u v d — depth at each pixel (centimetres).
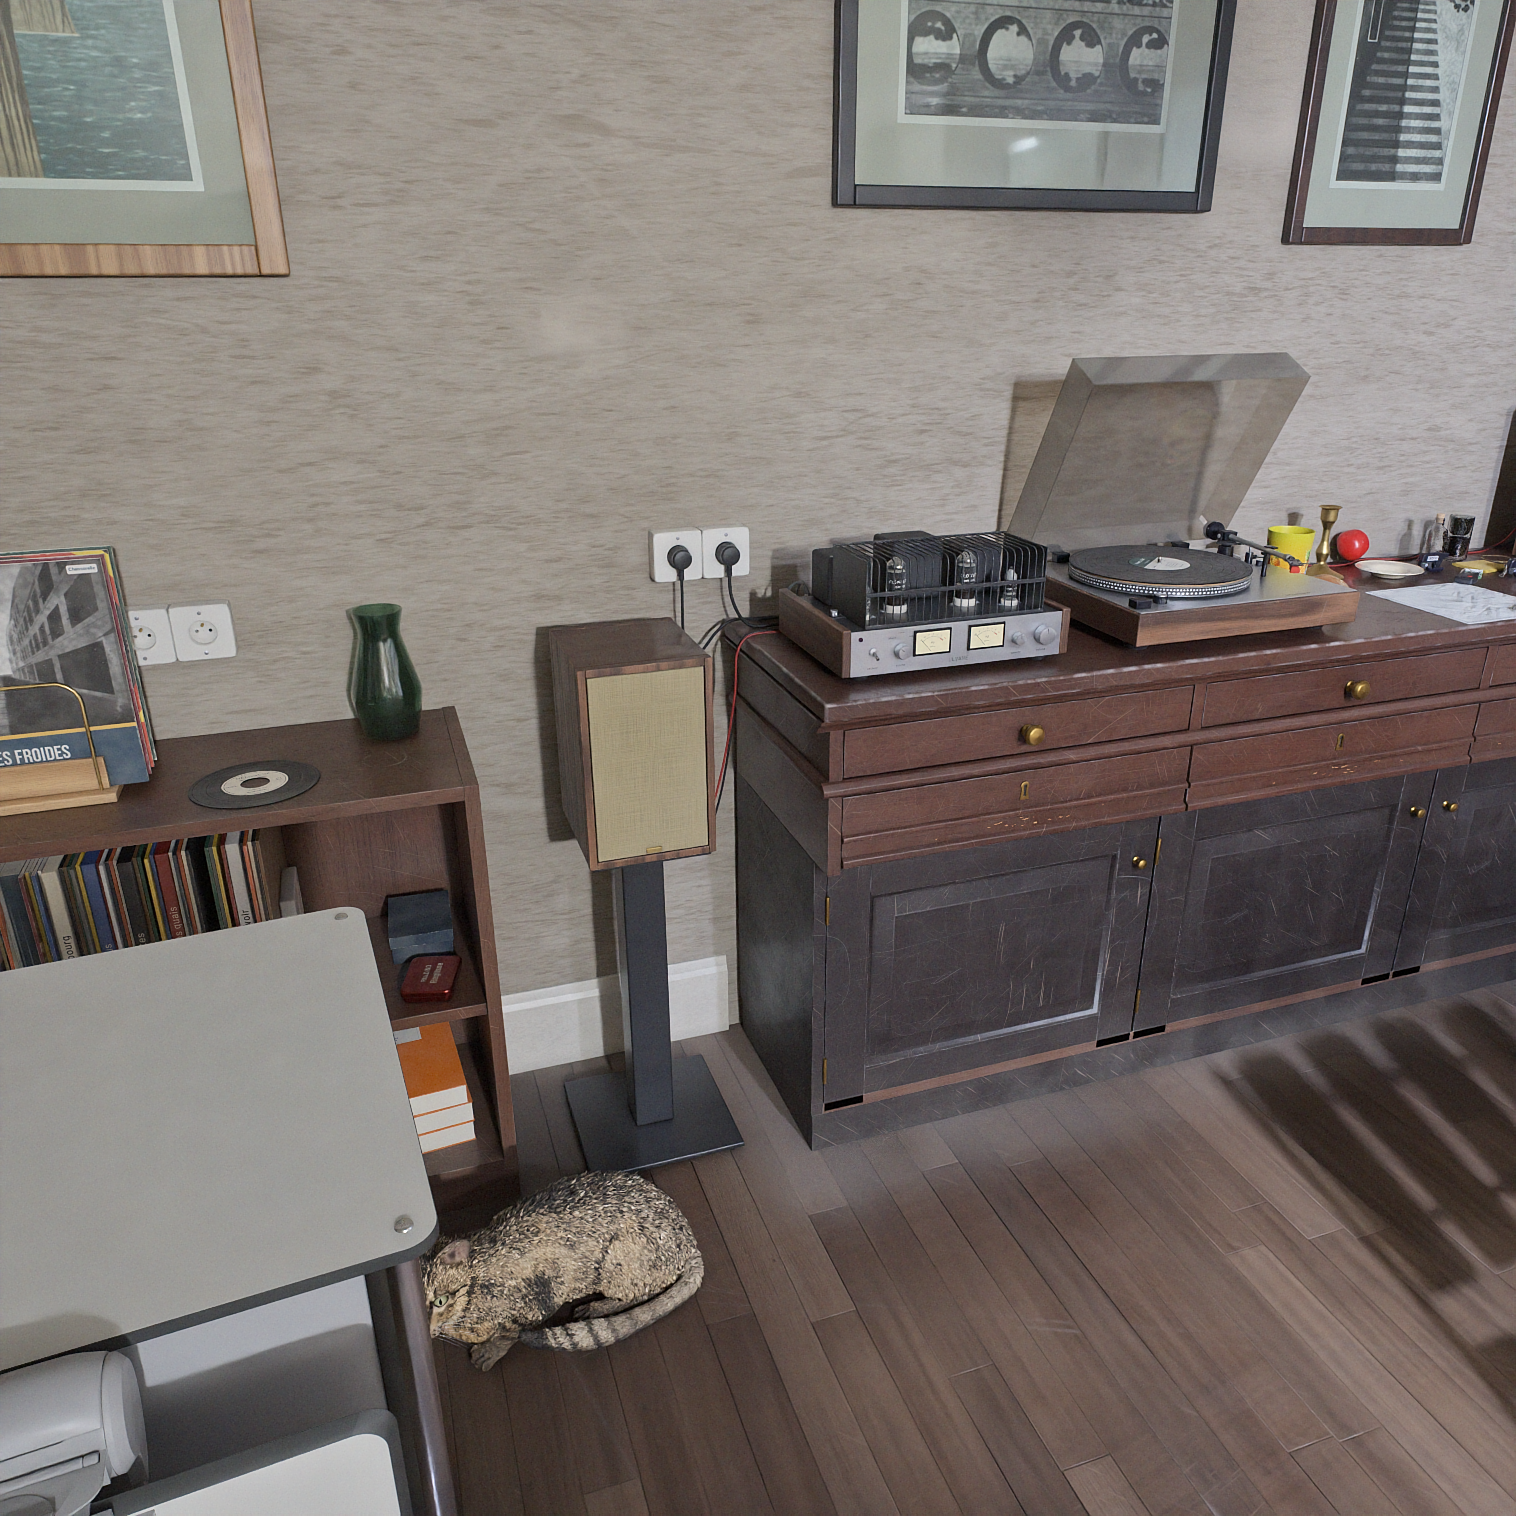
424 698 195.9
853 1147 206.2
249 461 174.7
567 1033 226.5
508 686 199.9
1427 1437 154.0
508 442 185.8
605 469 192.3
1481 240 232.8
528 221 175.6
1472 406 246.9
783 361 195.6
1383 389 237.8
